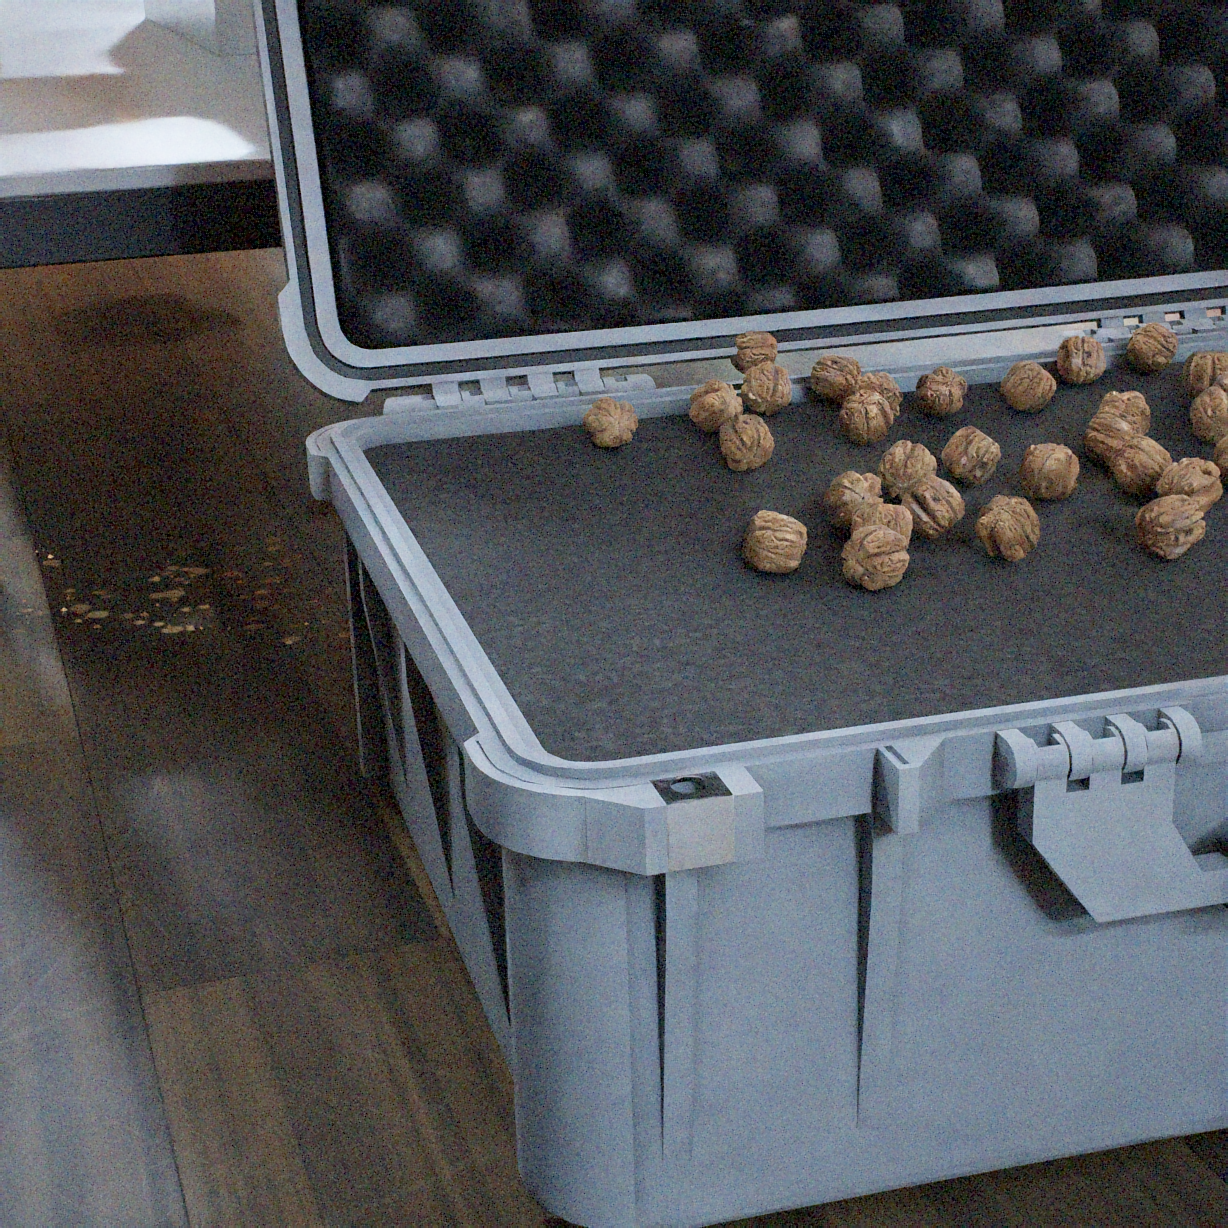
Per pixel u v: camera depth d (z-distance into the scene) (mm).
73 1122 712
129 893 863
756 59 990
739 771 572
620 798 558
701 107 991
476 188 946
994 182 1038
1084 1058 655
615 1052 603
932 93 1006
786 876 603
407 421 923
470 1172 676
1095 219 1025
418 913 838
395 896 852
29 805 945
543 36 988
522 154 960
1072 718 599
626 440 887
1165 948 648
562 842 567
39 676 1090
